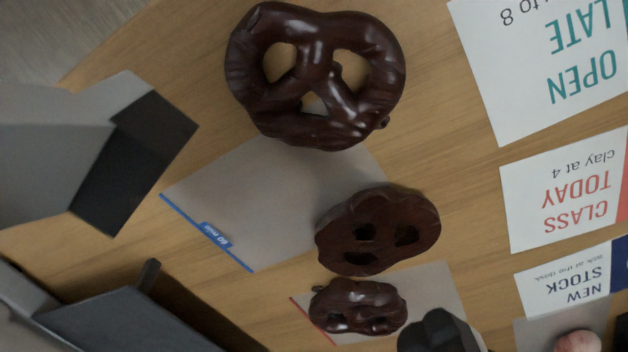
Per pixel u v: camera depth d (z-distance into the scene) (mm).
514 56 175
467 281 301
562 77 180
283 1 165
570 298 314
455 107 197
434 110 199
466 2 160
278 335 380
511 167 220
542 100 189
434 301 323
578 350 334
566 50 170
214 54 184
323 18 158
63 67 1126
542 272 289
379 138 212
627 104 187
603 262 279
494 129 203
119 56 186
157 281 325
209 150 224
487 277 297
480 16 164
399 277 301
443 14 165
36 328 327
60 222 279
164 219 268
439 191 237
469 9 162
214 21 173
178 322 284
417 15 166
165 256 299
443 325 79
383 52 161
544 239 262
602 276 292
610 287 303
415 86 190
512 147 212
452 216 251
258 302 338
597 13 156
